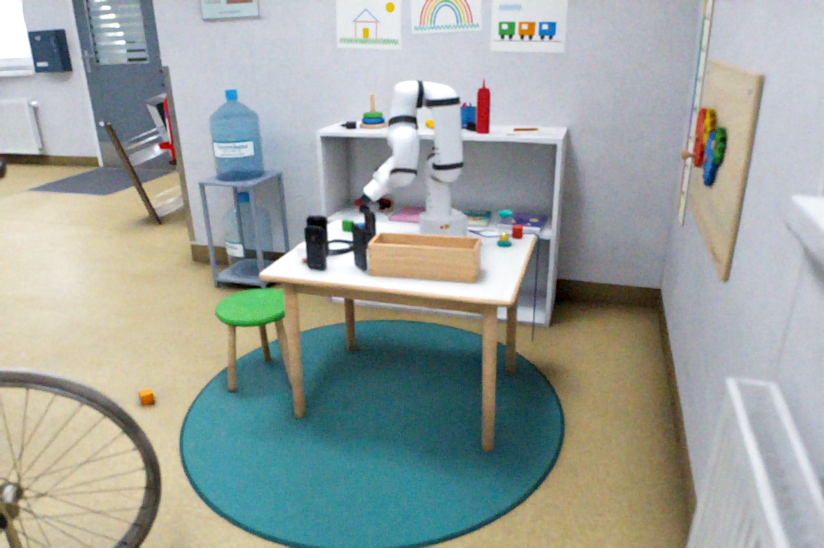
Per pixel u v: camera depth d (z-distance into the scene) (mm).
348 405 1991
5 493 1172
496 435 1826
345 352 2319
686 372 1757
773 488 659
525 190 2584
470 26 2416
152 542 1460
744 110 1254
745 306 1177
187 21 2783
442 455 1746
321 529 1491
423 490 1614
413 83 1716
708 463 928
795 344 872
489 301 1526
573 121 2435
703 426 1444
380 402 2004
